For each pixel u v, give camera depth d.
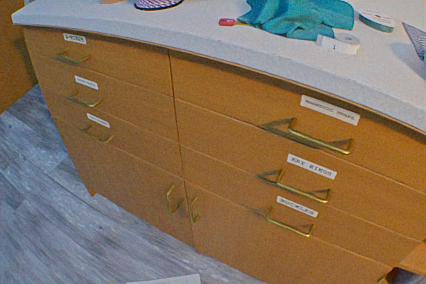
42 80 0.835
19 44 1.694
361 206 0.516
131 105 0.670
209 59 0.476
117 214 1.259
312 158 0.505
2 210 1.229
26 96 1.898
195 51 0.440
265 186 0.621
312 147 0.492
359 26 0.473
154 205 0.983
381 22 0.455
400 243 0.521
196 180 0.741
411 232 0.486
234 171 0.640
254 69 0.411
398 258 0.552
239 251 0.896
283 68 0.386
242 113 0.519
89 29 0.522
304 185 0.559
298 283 0.858
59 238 1.157
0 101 1.727
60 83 0.782
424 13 0.488
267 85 0.454
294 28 0.410
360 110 0.397
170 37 0.444
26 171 1.413
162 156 0.747
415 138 0.371
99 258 1.111
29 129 1.645
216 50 0.420
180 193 0.830
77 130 0.921
